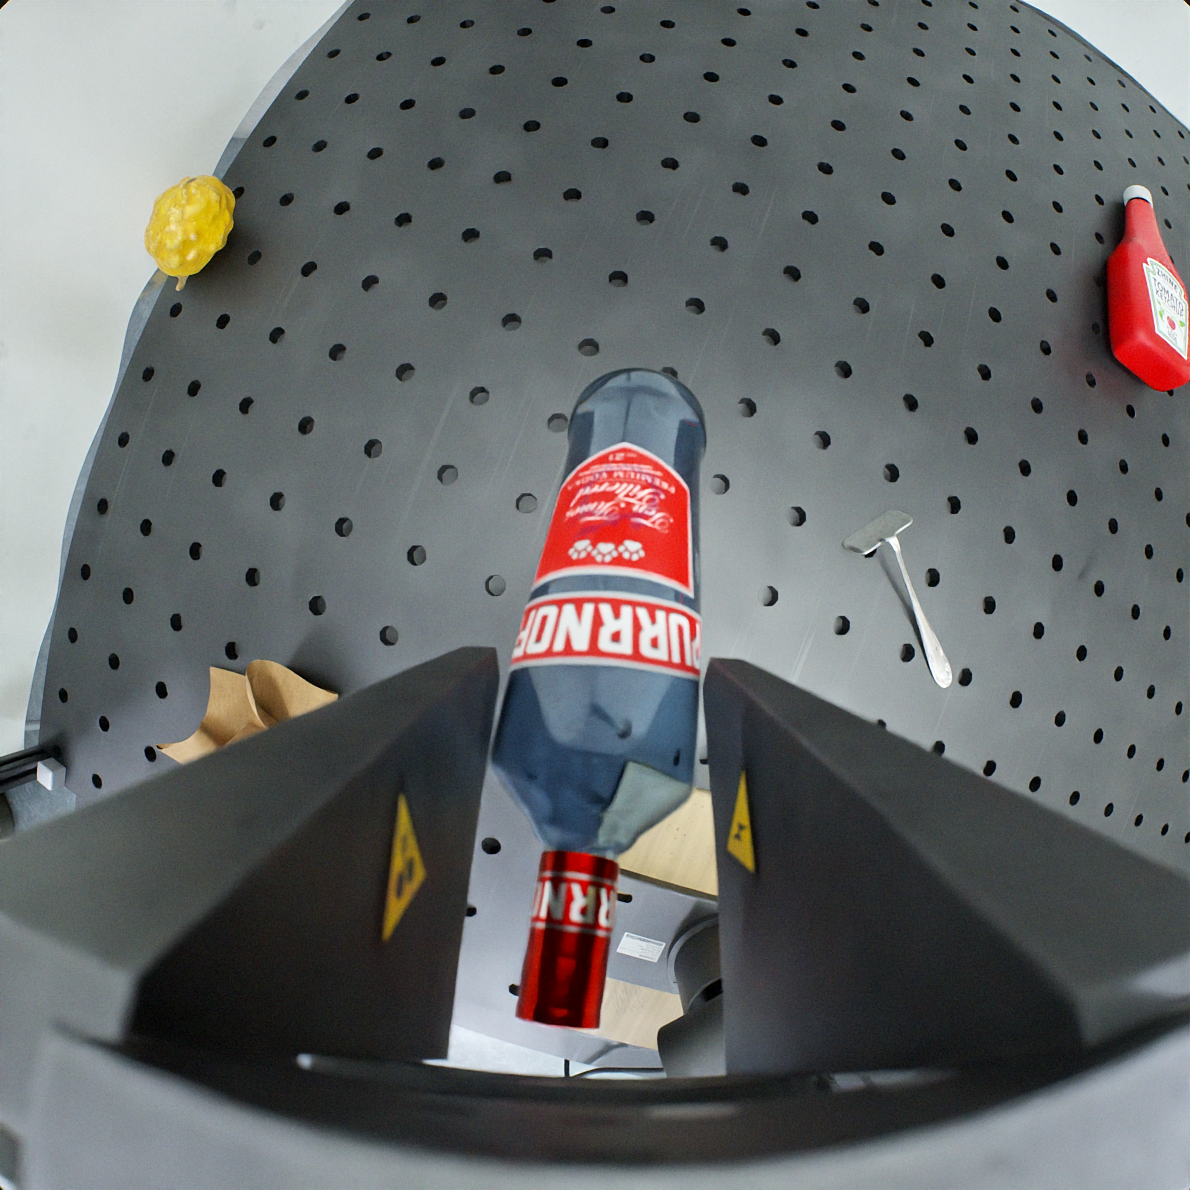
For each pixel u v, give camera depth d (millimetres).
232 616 338
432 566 338
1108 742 345
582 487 131
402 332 334
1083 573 341
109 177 239
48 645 1194
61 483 319
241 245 331
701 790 337
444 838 73
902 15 326
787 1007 51
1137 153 330
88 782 341
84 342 291
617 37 327
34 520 303
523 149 330
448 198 331
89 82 181
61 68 156
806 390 336
